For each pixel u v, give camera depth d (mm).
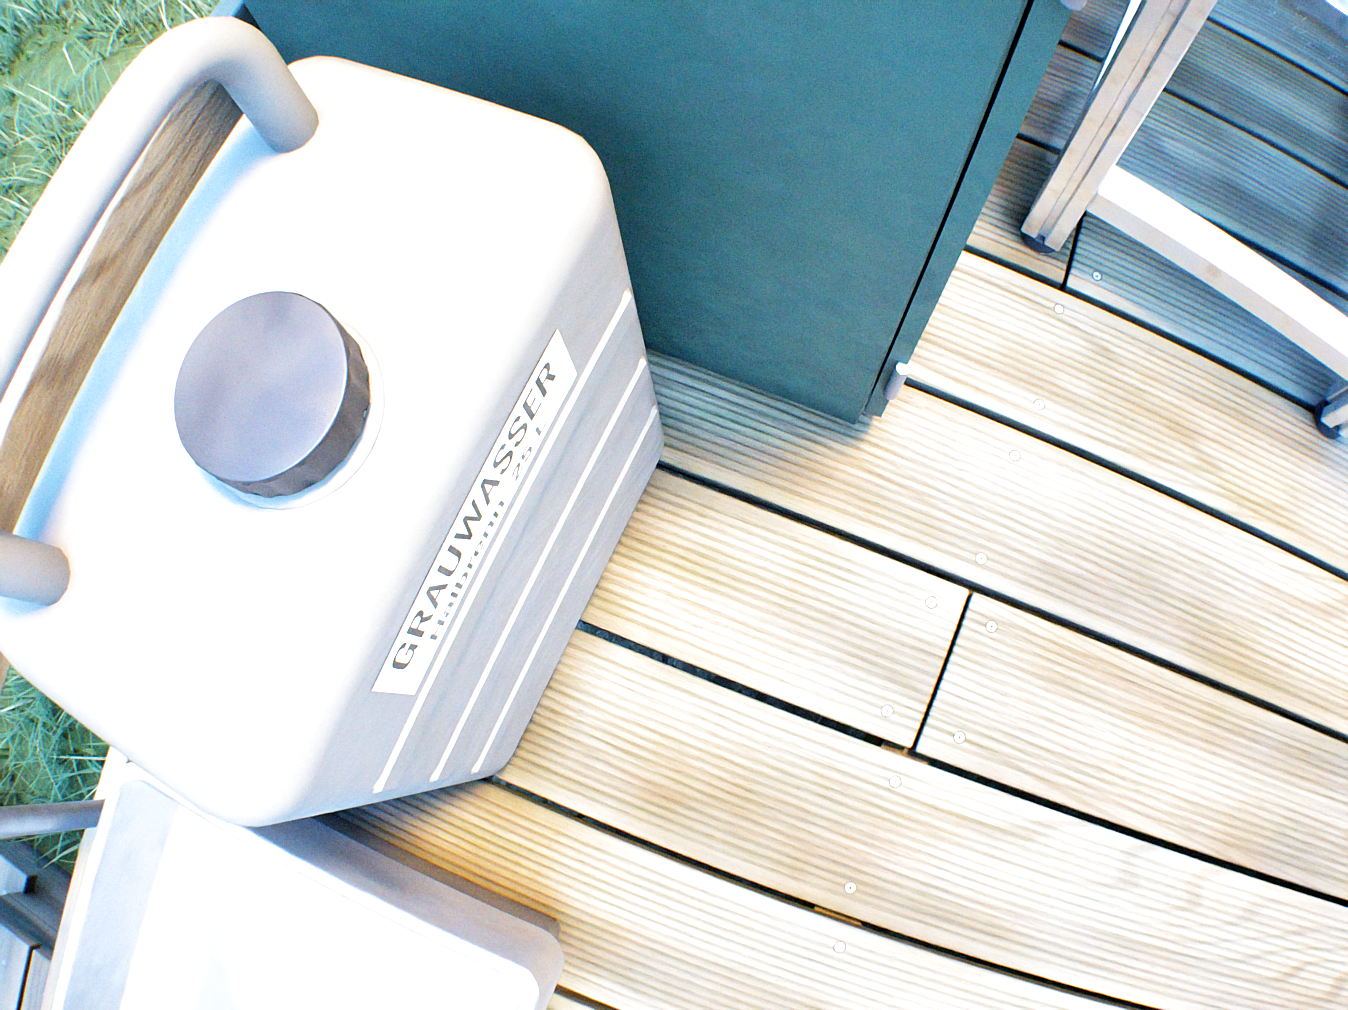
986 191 442
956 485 842
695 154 519
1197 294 862
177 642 358
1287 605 804
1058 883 775
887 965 772
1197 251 725
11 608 365
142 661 358
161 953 673
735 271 649
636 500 796
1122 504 831
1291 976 738
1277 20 920
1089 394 849
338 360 340
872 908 781
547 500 542
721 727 815
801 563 836
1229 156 888
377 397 369
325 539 364
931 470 845
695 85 452
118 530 368
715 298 707
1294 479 824
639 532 848
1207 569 815
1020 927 770
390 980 663
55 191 280
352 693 385
